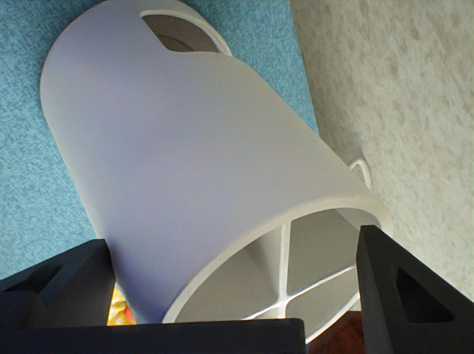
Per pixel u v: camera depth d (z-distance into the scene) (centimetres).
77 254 13.5
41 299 11.0
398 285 13.4
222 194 12.3
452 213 33.3
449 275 40.1
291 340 8.8
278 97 16.8
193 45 21.6
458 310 11.7
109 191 14.7
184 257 11.9
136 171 14.0
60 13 19.0
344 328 23.5
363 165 42.1
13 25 18.5
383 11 26.8
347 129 41.9
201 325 9.1
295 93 28.2
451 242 36.1
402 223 43.0
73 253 13.5
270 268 14.2
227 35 23.4
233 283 15.1
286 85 27.5
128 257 13.6
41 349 9.0
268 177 12.4
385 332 11.8
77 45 18.4
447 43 23.5
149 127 14.5
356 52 32.4
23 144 22.0
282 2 23.7
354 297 17.3
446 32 23.1
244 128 13.8
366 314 14.0
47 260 13.2
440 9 22.6
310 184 12.4
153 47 16.9
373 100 34.2
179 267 11.9
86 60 17.7
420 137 31.2
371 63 31.4
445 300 12.0
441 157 30.3
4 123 20.9
